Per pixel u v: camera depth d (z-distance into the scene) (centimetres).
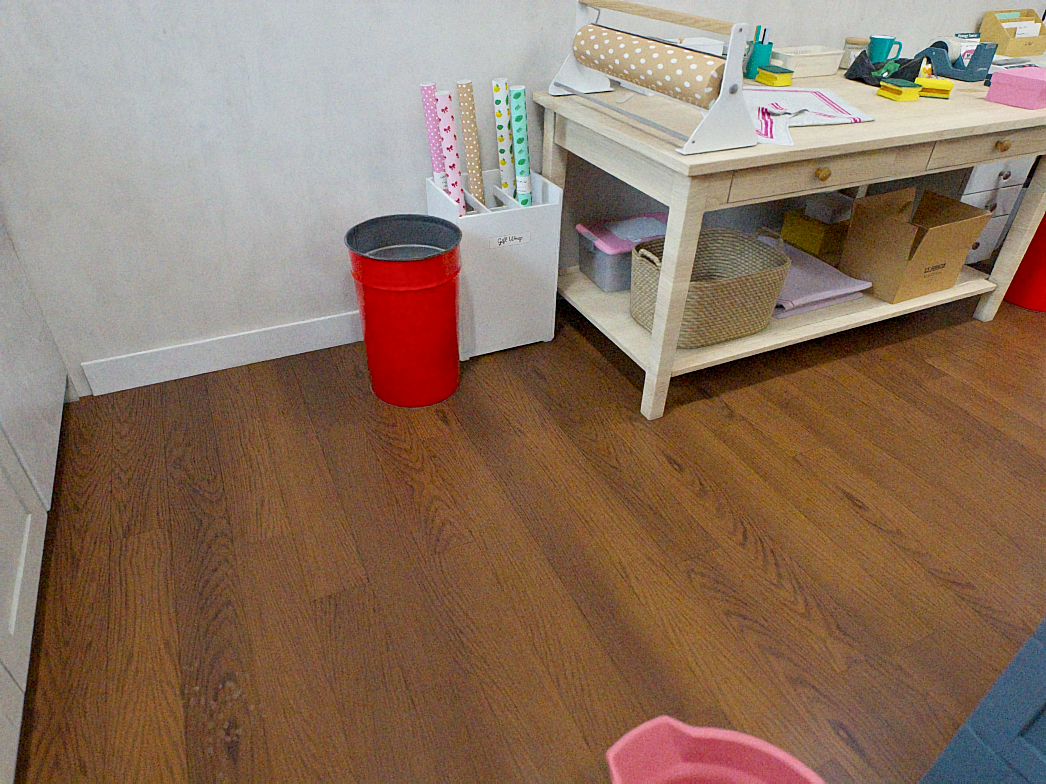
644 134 167.6
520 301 214.5
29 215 169.3
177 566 148.6
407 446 183.2
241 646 132.9
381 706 123.4
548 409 197.9
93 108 163.1
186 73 167.3
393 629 136.6
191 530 157.2
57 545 152.9
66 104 160.5
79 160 167.6
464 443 184.6
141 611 139.0
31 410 151.2
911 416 198.3
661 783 91.7
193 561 149.8
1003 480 176.3
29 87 155.9
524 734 119.7
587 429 190.6
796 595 145.2
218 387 204.0
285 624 137.1
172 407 195.5
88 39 155.8
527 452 182.0
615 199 241.7
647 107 191.0
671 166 153.9
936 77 218.2
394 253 197.9
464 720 121.6
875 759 117.2
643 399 194.1
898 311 219.7
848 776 114.8
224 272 197.2
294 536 156.3
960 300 259.3
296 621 137.8
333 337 222.1
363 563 150.2
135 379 201.7
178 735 118.5
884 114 189.2
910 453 184.5
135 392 201.1
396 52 185.0
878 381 213.0
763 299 197.2
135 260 185.3
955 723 122.7
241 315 206.3
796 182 169.0
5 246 162.8
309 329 216.9
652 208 250.9
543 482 172.6
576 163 227.2
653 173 166.7
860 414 198.6
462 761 115.7
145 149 172.3
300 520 160.4
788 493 170.9
